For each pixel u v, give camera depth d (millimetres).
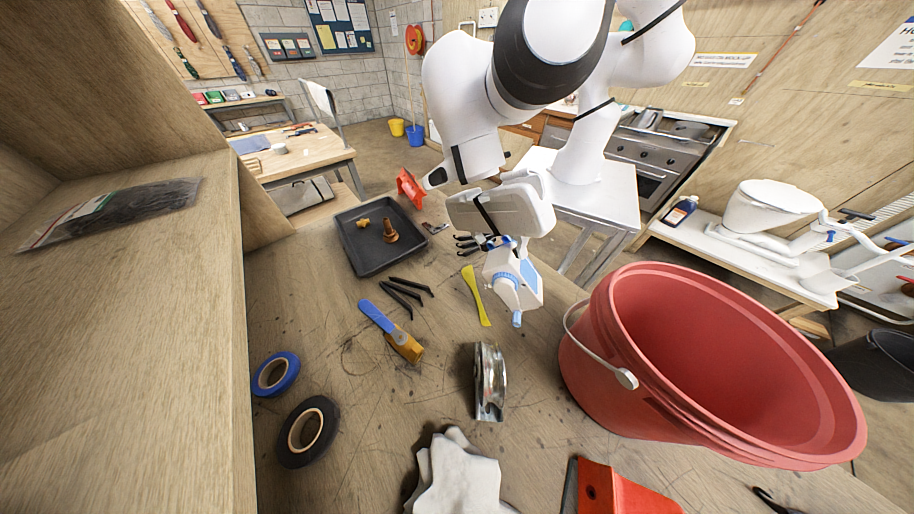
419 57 3325
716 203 1491
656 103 1501
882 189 1036
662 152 1257
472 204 314
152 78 328
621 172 754
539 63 171
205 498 94
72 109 300
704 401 249
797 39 1034
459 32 246
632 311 319
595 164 658
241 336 157
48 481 99
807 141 1130
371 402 314
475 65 255
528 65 175
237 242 231
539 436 284
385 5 3403
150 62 320
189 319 157
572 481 251
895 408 938
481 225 338
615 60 491
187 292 174
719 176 1425
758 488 241
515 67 181
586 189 675
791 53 1060
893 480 789
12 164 279
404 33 3347
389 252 533
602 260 652
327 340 381
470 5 2240
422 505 215
